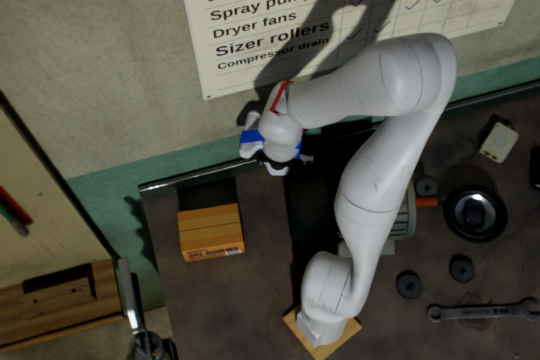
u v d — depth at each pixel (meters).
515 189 1.468
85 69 1.035
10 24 0.904
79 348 2.214
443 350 1.318
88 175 1.333
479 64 1.395
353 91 0.793
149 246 1.765
